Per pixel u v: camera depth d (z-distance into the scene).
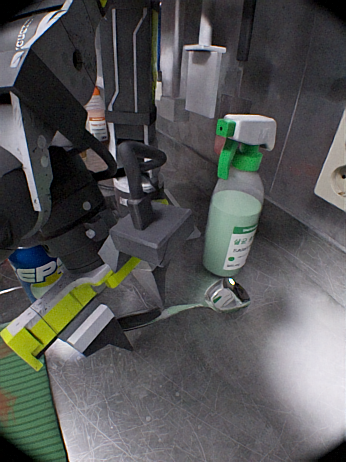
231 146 0.251
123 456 0.187
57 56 0.107
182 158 0.658
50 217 0.153
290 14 0.292
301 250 0.383
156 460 0.186
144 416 0.217
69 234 0.156
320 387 0.242
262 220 0.447
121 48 0.273
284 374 0.255
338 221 0.327
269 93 0.373
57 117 0.108
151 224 0.127
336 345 0.284
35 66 0.091
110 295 0.333
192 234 0.437
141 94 0.301
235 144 0.250
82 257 0.170
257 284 0.365
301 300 0.343
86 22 0.124
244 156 0.272
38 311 0.155
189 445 0.198
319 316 0.320
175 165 0.706
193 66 0.411
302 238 0.376
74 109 0.119
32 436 0.186
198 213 0.519
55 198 0.150
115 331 0.196
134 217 0.119
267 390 0.241
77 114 0.122
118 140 0.357
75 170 0.157
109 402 0.225
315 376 0.253
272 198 0.429
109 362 0.258
